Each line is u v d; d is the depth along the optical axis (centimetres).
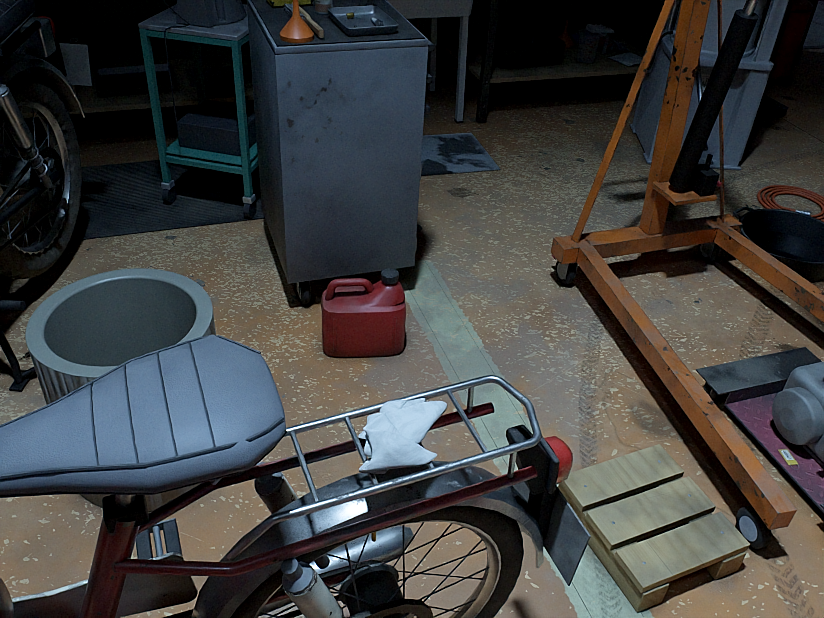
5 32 195.4
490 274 269.6
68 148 252.4
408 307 251.5
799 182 342.3
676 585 171.5
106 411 84.6
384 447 99.7
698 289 268.5
